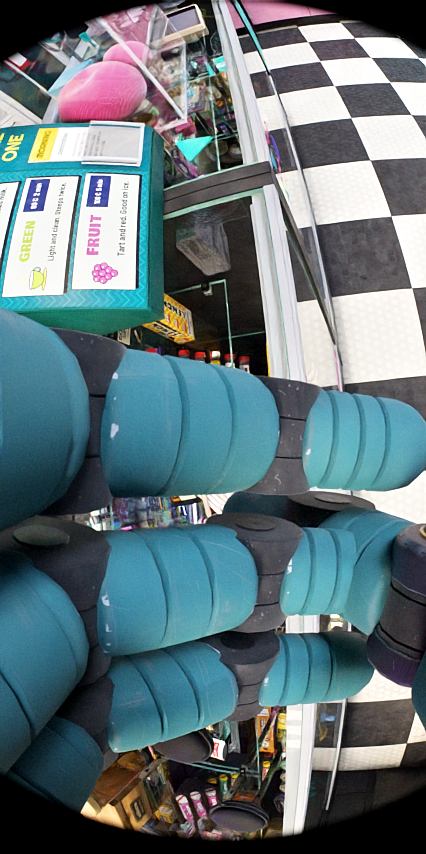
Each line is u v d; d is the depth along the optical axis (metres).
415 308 1.118
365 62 1.165
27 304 0.279
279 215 0.311
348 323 1.201
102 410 0.059
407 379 1.123
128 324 0.349
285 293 0.306
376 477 0.090
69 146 0.300
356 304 1.193
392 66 1.112
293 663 0.091
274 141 0.457
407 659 0.064
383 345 1.156
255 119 0.326
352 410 0.088
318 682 0.088
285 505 0.129
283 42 1.339
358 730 1.054
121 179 0.321
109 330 0.359
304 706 0.274
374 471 0.088
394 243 1.147
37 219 0.286
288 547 0.088
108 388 0.060
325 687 0.088
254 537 0.087
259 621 0.086
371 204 1.177
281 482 0.085
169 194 0.357
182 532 0.082
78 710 0.056
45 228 0.289
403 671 0.064
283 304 0.306
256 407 0.077
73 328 0.339
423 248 1.107
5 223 0.274
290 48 1.321
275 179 0.335
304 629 0.283
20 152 0.281
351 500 0.126
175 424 0.065
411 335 1.122
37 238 0.286
